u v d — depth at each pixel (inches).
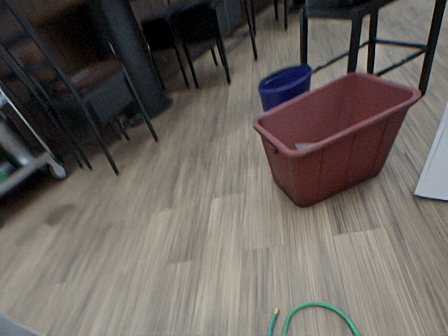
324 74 67.17
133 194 62.18
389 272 31.70
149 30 87.12
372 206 38.21
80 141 73.44
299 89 43.95
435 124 43.96
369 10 36.91
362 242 35.27
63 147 91.31
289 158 35.35
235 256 40.90
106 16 68.99
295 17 103.13
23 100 79.32
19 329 20.74
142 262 46.98
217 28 74.07
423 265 30.91
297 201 41.69
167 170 63.77
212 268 40.95
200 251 43.97
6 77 66.51
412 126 45.45
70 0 58.91
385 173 41.13
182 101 88.25
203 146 65.12
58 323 44.65
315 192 39.73
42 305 48.79
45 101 71.45
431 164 32.61
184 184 57.68
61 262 55.07
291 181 39.22
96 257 52.21
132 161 73.07
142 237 51.28
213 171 57.05
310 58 75.73
